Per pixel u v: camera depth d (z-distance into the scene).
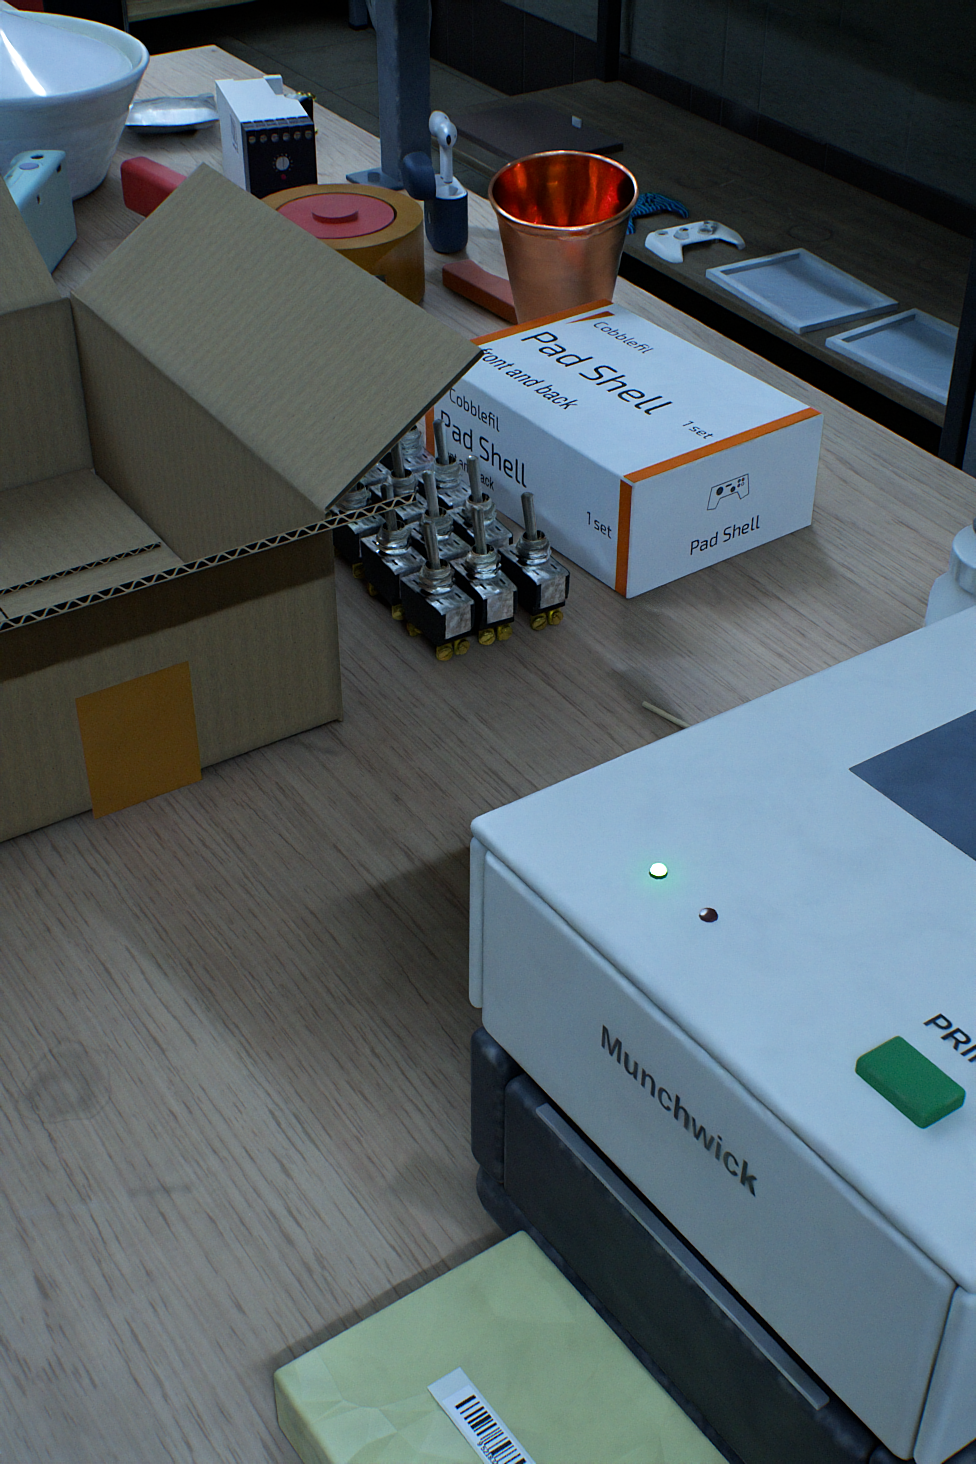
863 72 3.250
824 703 0.545
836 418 1.037
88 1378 0.546
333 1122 0.625
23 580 0.884
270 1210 0.595
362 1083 0.639
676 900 0.473
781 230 3.153
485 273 1.159
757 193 3.291
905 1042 0.428
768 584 0.897
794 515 0.929
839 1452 0.448
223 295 0.852
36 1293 0.569
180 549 0.902
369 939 0.696
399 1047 0.652
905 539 0.932
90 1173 0.607
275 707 0.776
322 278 0.823
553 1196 0.535
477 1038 0.544
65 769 0.732
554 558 0.916
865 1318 0.418
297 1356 0.552
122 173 1.231
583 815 0.500
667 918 0.468
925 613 0.877
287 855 0.735
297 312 0.819
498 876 0.495
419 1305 0.535
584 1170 0.513
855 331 2.801
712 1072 0.438
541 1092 0.534
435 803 0.762
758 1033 0.436
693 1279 0.482
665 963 0.454
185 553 0.898
